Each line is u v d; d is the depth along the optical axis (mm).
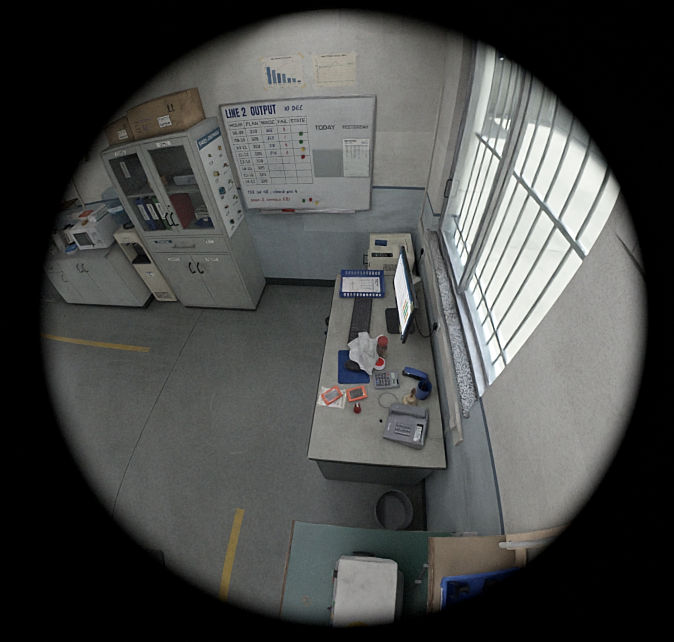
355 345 1702
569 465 500
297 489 1833
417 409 1343
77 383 2395
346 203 2371
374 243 2360
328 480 1869
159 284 2898
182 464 1938
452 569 569
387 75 1629
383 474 1535
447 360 1402
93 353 2646
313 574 976
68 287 2831
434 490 1497
